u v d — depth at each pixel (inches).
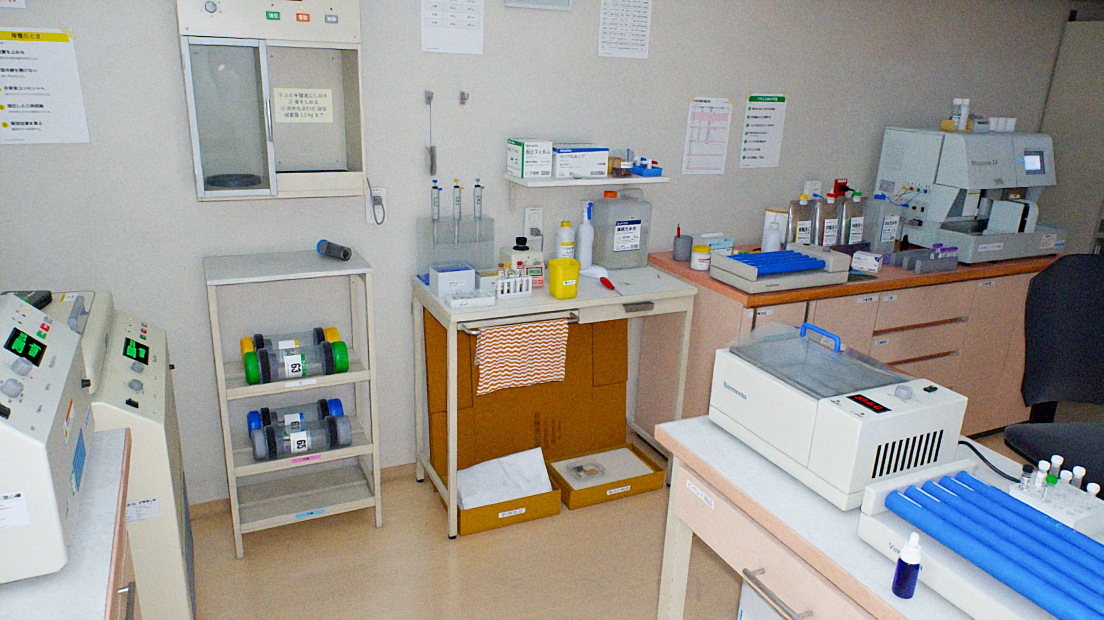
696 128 116.36
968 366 124.52
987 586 38.60
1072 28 144.10
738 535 51.57
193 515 100.61
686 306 103.80
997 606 37.36
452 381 91.84
